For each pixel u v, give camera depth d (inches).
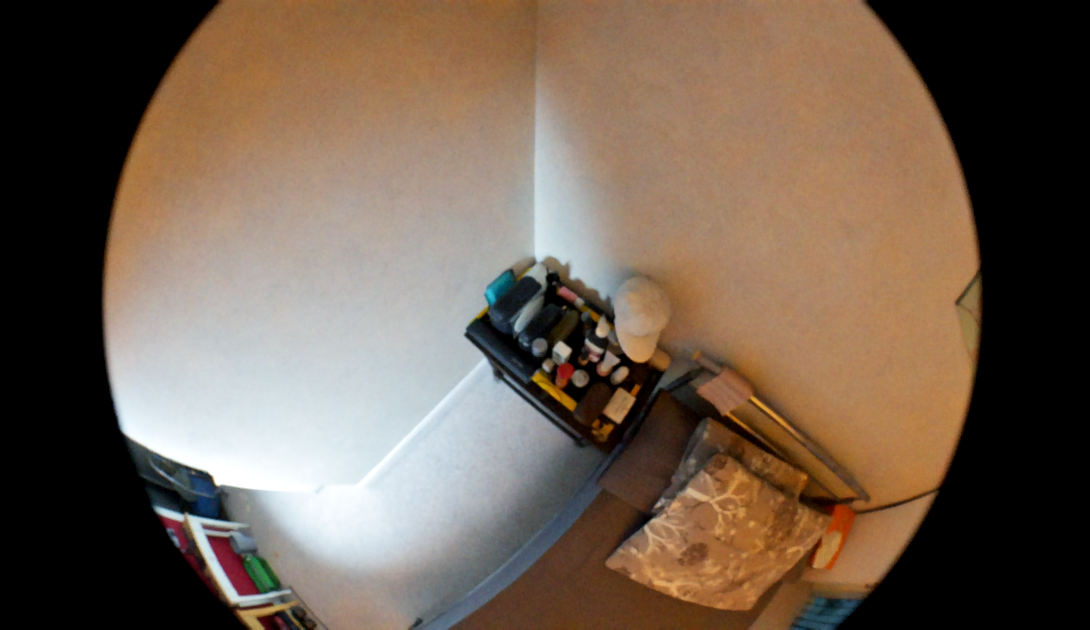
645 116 20.14
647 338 30.35
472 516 45.09
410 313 31.70
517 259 46.03
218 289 9.78
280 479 20.92
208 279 8.68
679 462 30.85
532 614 21.04
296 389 20.61
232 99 4.64
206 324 9.23
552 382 38.50
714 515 22.13
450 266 33.18
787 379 25.78
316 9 4.92
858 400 16.36
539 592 23.59
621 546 27.06
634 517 30.31
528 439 55.25
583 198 32.99
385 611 25.87
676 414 35.82
